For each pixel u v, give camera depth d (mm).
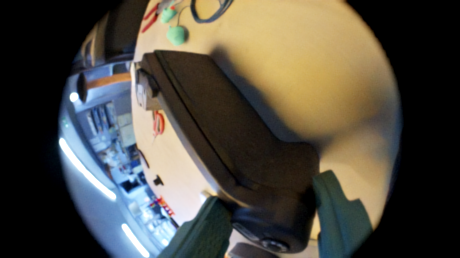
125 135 2234
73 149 1047
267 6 78
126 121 2039
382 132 53
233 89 121
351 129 77
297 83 97
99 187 1918
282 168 75
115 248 747
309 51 79
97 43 237
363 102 62
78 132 1164
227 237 58
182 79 83
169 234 5435
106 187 2587
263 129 114
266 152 95
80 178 1003
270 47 98
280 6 72
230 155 73
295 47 85
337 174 94
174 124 68
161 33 191
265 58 106
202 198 256
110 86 2028
